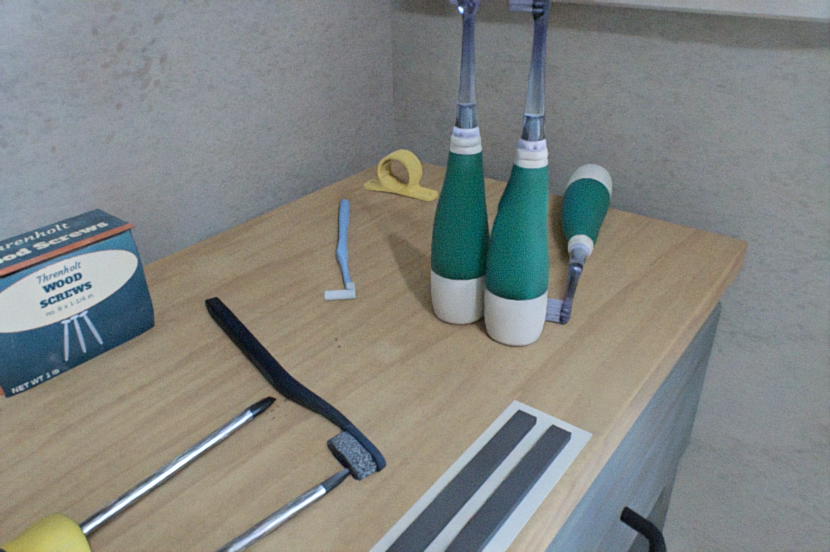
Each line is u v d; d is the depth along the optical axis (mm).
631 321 424
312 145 631
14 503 301
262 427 342
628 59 542
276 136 593
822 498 592
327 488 296
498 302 388
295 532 285
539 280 380
